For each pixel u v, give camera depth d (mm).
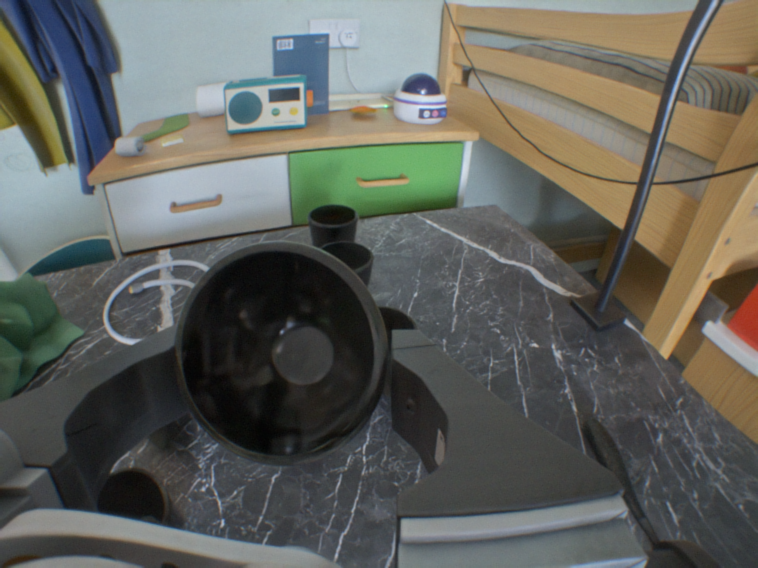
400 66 1133
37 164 913
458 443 77
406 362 111
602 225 1837
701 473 296
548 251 621
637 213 396
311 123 827
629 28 507
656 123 338
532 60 761
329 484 305
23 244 1020
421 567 50
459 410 88
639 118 542
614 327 474
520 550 52
